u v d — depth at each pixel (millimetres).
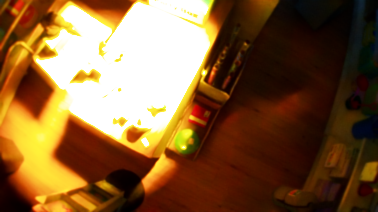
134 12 1665
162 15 1670
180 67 1598
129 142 1502
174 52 1623
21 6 1896
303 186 2387
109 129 1508
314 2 2380
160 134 1522
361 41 2608
